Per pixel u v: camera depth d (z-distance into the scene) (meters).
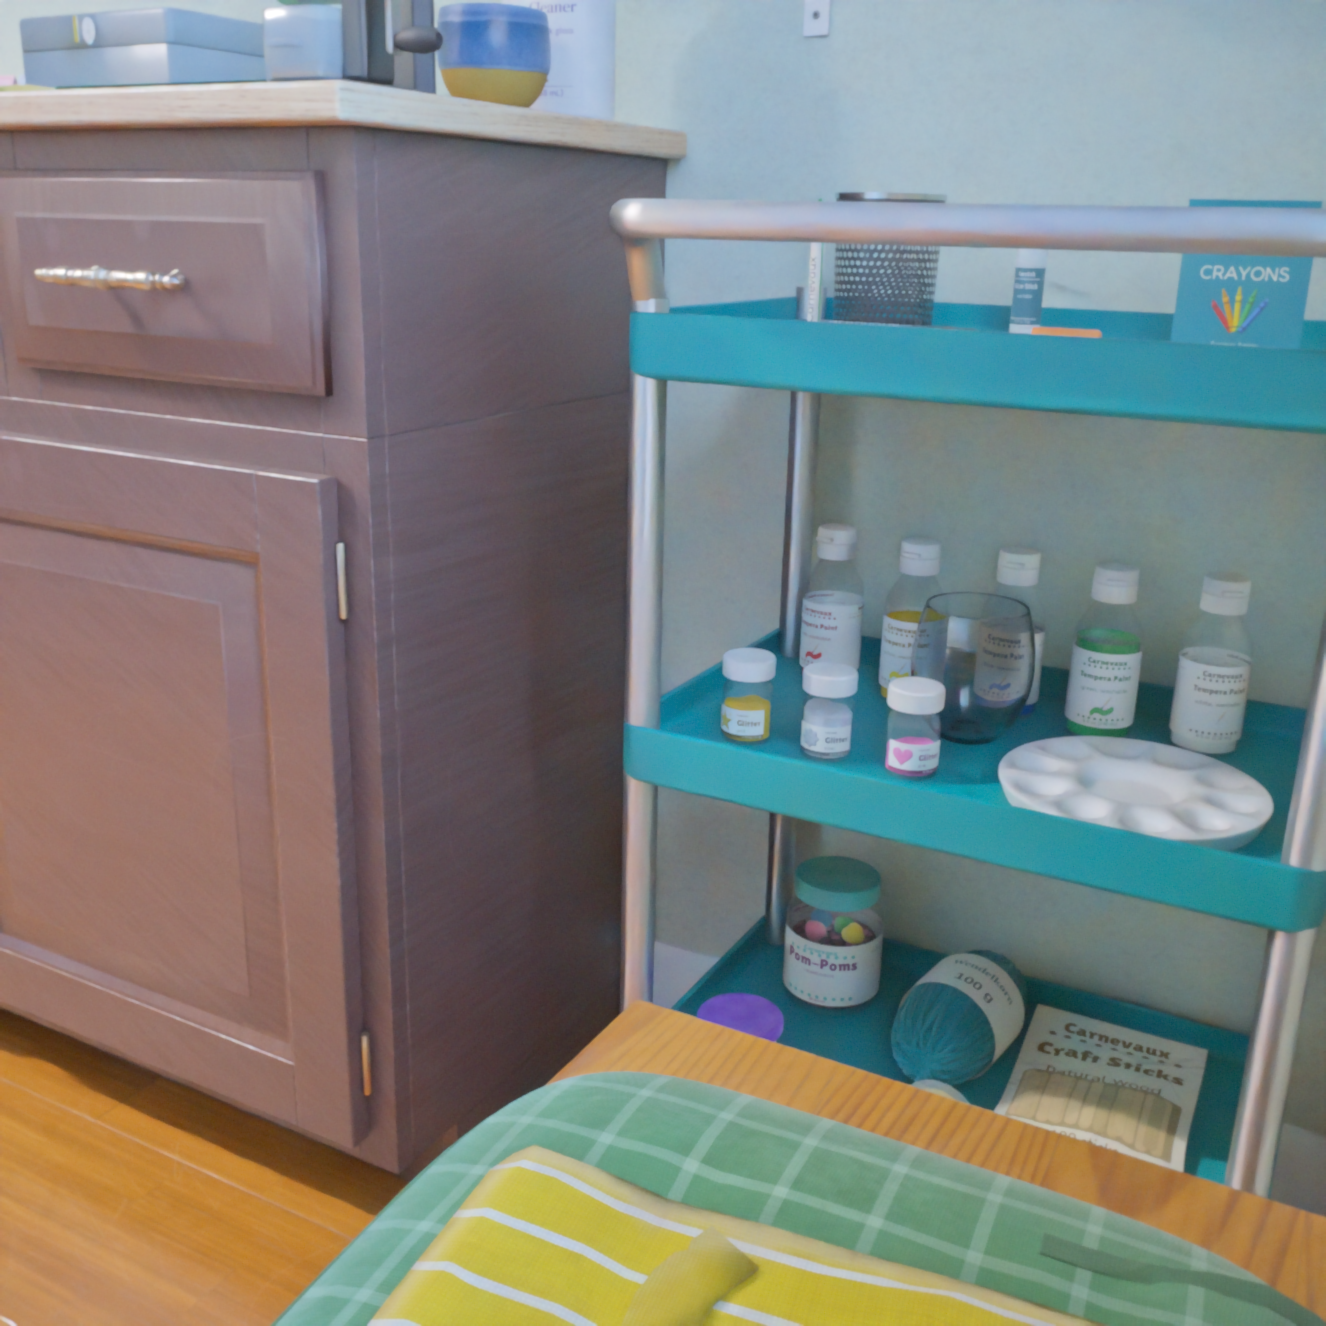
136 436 0.984
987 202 1.059
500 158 0.957
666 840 1.363
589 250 1.077
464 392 0.964
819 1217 0.410
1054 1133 0.516
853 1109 0.528
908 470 1.145
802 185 1.126
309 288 0.858
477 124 0.897
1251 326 0.893
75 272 0.898
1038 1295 0.384
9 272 0.984
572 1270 0.373
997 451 1.105
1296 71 0.940
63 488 1.006
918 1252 0.398
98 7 1.440
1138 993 1.166
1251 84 0.954
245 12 1.351
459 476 0.975
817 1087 0.541
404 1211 0.414
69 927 1.147
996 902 1.208
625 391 1.164
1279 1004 0.781
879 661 1.162
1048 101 1.020
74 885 1.128
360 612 0.923
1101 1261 0.396
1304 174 0.953
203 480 0.935
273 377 0.889
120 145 0.919
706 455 1.232
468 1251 0.371
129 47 1.162
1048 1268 0.393
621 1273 0.375
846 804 0.879
